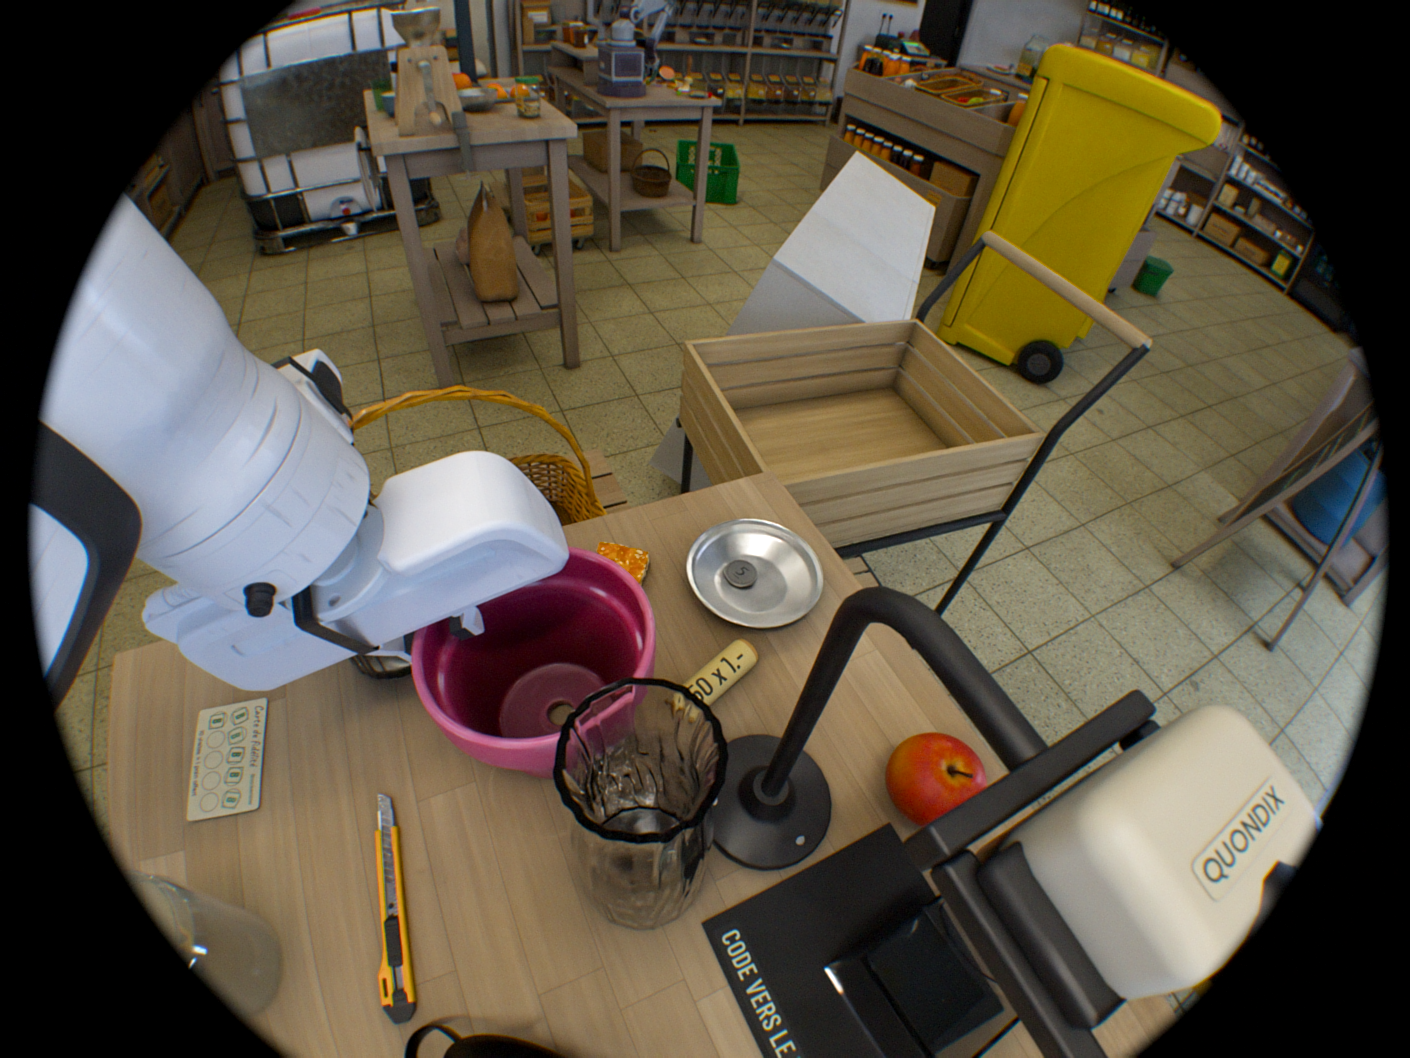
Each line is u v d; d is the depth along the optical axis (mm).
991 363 2692
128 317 133
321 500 211
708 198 3852
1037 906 126
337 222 3003
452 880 358
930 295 1206
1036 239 2286
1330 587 1911
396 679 448
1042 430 2363
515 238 2563
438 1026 284
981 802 149
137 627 1399
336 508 219
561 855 376
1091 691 1546
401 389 2172
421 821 380
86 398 129
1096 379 2713
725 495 618
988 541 1181
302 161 2682
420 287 1858
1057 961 119
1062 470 2195
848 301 1288
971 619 1680
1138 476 2225
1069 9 5169
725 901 366
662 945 346
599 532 568
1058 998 117
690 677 473
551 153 1740
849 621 230
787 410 1252
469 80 1783
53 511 121
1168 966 98
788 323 1338
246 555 194
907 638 198
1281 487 1676
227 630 256
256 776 382
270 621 263
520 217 2537
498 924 344
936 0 5924
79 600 133
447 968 323
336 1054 279
